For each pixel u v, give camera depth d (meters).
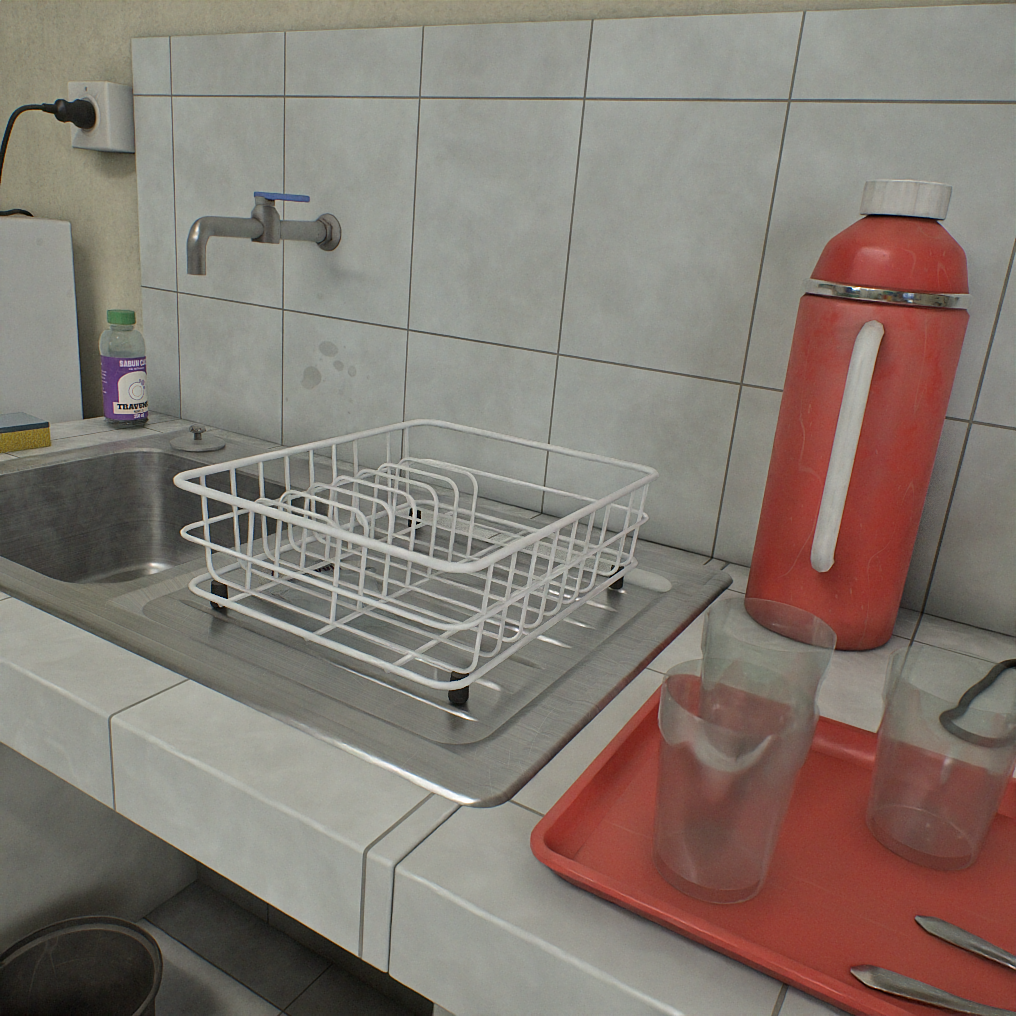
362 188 1.016
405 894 0.430
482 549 0.870
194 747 0.510
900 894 0.436
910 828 0.488
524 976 0.401
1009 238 0.704
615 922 0.407
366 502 0.966
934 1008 0.371
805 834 0.475
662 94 0.818
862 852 0.465
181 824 0.518
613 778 0.501
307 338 1.111
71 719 0.556
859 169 0.748
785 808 0.496
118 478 1.085
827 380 0.662
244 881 0.498
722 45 0.782
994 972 0.393
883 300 0.627
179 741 0.514
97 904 1.341
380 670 0.623
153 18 1.140
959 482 0.762
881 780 0.531
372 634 0.676
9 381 1.226
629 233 0.864
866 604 0.696
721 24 0.779
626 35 0.823
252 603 0.710
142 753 0.522
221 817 0.495
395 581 0.715
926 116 0.714
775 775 0.526
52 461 1.011
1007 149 0.691
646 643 0.684
